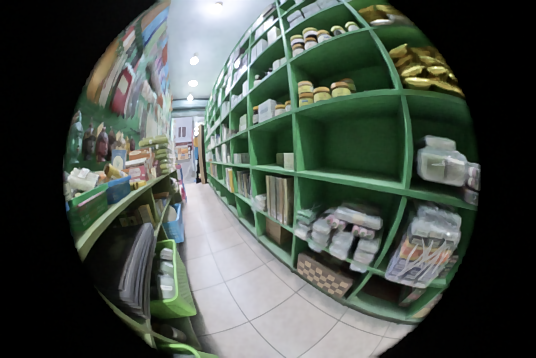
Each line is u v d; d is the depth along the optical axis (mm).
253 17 687
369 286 334
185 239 957
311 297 447
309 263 522
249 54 691
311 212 525
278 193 668
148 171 623
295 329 246
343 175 415
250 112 817
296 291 510
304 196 593
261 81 624
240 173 1153
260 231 1015
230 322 278
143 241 245
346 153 563
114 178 196
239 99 956
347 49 248
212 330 193
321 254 596
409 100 141
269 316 344
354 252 369
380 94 196
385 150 387
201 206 1821
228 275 636
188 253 776
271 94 817
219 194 2213
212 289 489
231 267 716
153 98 962
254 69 757
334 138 605
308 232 529
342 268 471
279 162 912
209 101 2361
